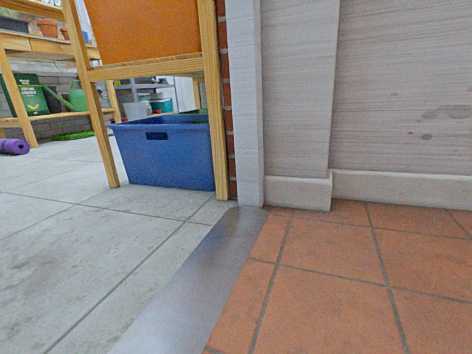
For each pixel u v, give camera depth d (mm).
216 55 639
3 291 463
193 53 678
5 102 2094
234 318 379
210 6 597
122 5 730
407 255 491
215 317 380
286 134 660
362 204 708
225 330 360
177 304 397
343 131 697
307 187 676
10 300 441
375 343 330
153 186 952
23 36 1814
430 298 392
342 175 727
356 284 428
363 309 380
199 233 614
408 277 436
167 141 844
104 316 396
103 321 387
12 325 390
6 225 716
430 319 358
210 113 698
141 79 3079
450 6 532
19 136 2205
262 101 652
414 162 660
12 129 2153
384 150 677
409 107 622
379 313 372
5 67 1724
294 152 669
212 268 473
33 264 535
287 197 709
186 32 693
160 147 866
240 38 560
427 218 617
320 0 531
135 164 944
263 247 544
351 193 736
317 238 564
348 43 621
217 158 742
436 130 618
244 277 460
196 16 668
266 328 360
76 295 443
